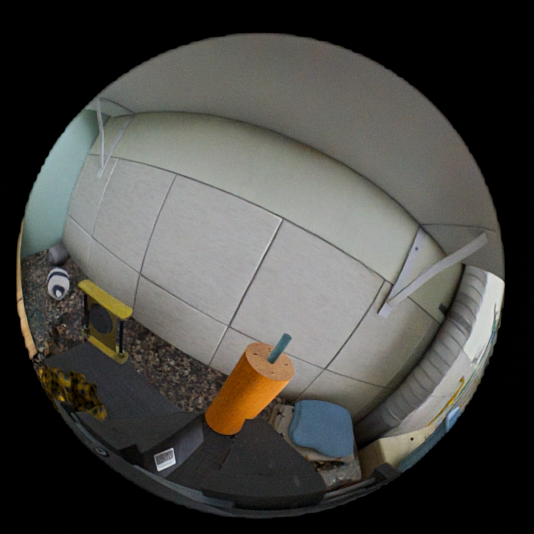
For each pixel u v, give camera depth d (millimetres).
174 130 251
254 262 290
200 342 332
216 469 133
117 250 313
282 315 304
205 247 293
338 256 275
